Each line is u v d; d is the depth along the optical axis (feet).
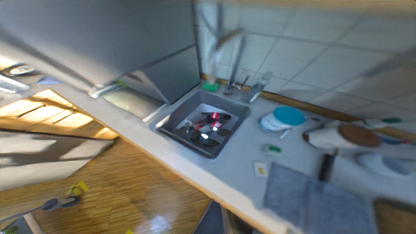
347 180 1.021
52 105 2.112
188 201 2.965
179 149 1.214
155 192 3.093
